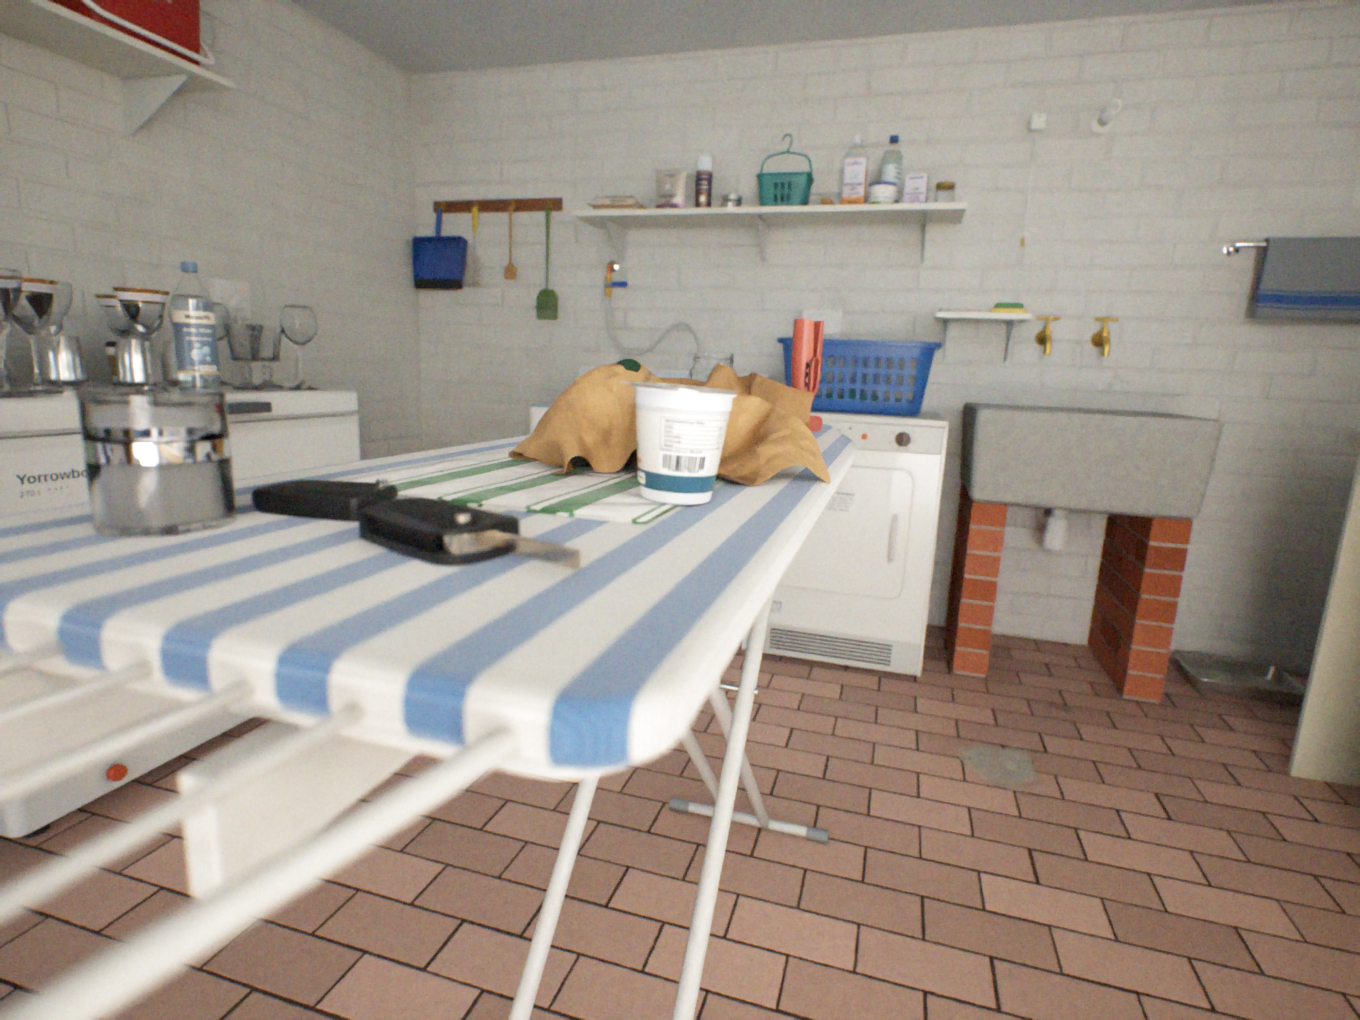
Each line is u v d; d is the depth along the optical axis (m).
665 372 2.850
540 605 0.256
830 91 2.588
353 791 0.250
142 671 0.220
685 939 1.220
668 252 2.860
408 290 3.148
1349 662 1.743
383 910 1.256
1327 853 1.521
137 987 0.106
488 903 1.282
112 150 1.953
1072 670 2.434
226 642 0.216
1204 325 2.390
